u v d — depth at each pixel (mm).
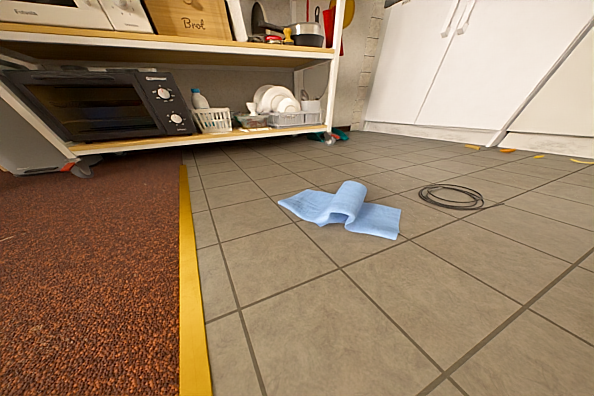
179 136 793
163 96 652
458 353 187
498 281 257
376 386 167
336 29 720
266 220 411
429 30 932
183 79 924
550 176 578
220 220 417
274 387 169
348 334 205
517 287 248
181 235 370
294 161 817
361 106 1454
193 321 221
